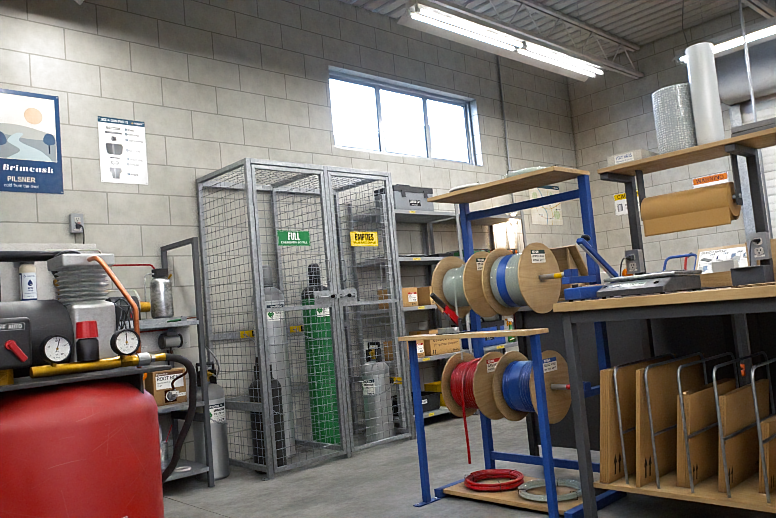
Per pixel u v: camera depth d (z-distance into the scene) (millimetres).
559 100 7984
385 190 4955
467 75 6840
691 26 7053
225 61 4915
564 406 3127
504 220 6437
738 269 2624
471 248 3676
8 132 3868
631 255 3227
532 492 3109
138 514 1183
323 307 4424
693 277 2691
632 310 2588
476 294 3297
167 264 4383
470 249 3669
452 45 6733
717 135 2853
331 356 4913
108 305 1334
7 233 3805
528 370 3079
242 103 4971
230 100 4904
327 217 4539
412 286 5944
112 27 4366
